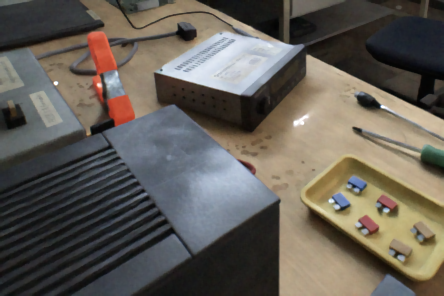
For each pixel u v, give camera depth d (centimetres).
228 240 28.5
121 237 28.3
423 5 258.7
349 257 40.0
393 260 37.8
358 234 40.4
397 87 220.8
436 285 37.5
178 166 34.3
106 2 109.5
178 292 26.6
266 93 60.2
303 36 233.2
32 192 31.6
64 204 30.5
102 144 36.9
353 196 46.8
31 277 25.2
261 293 32.8
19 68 56.2
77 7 100.9
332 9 274.7
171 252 26.8
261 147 55.1
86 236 28.0
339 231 42.8
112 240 28.1
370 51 165.3
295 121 60.6
